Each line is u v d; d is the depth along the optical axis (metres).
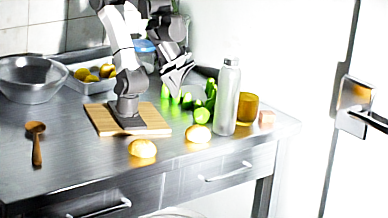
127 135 2.588
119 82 2.607
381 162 2.514
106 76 2.973
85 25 3.025
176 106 2.824
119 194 2.435
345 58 2.647
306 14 2.730
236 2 2.944
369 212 2.578
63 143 2.495
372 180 2.550
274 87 2.885
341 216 2.661
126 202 2.431
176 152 2.516
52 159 2.397
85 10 3.003
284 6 2.791
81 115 2.685
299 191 2.882
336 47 2.666
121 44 2.616
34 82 2.845
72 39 3.009
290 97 2.841
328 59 2.697
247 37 2.935
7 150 2.417
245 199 3.079
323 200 2.811
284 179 2.923
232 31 2.982
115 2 2.662
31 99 2.694
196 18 3.102
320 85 2.739
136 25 3.174
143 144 2.461
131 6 3.128
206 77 3.089
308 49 2.749
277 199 2.919
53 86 2.688
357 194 2.600
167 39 2.418
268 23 2.855
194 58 3.146
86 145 2.498
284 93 2.857
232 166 2.709
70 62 3.014
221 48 3.036
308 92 2.780
